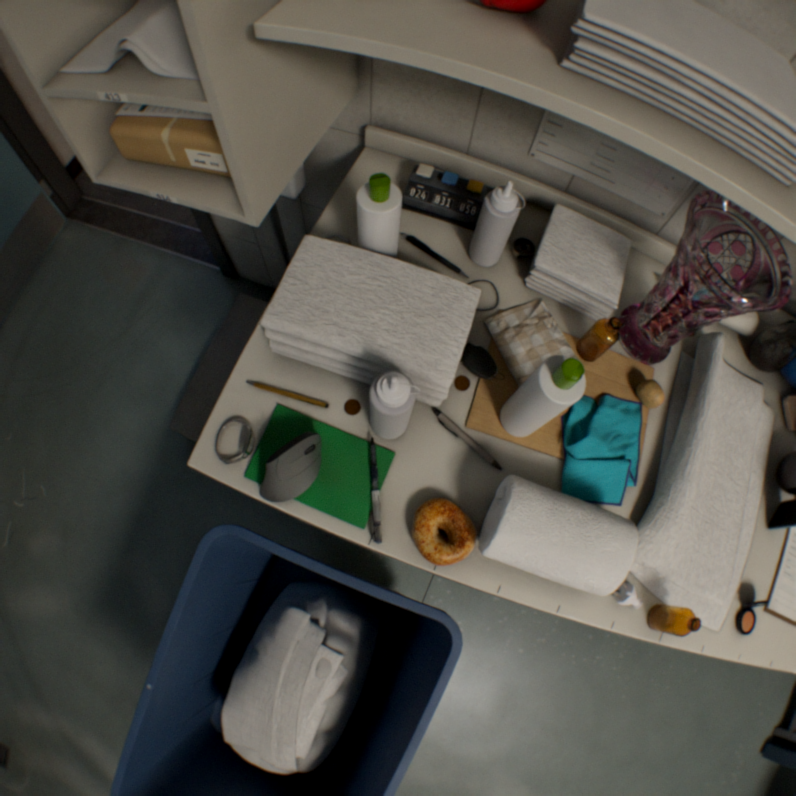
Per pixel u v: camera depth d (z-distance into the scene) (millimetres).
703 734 1322
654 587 651
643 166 677
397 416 576
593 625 638
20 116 1292
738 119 308
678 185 673
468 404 728
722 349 710
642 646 1440
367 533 665
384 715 993
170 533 1487
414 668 957
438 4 380
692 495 639
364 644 1085
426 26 363
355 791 865
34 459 1520
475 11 379
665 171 662
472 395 733
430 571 655
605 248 733
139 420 1594
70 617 1361
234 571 1010
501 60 351
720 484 691
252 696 936
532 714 1363
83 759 1187
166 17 425
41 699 1242
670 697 1377
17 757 1133
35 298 1719
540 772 1293
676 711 1359
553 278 741
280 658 964
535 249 820
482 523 677
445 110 750
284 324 627
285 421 702
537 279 758
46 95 474
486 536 614
